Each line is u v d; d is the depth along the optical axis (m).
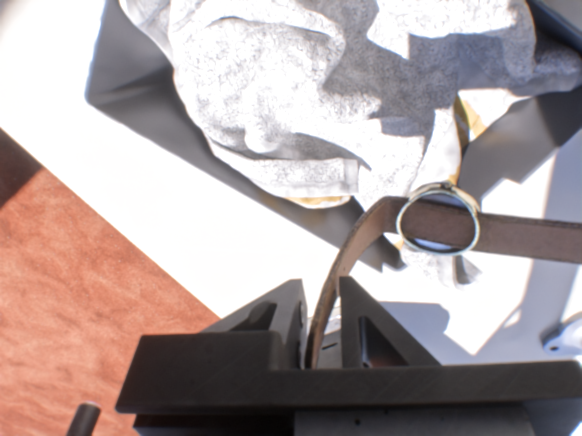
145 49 0.247
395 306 0.419
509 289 0.387
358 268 0.393
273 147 0.259
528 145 0.241
